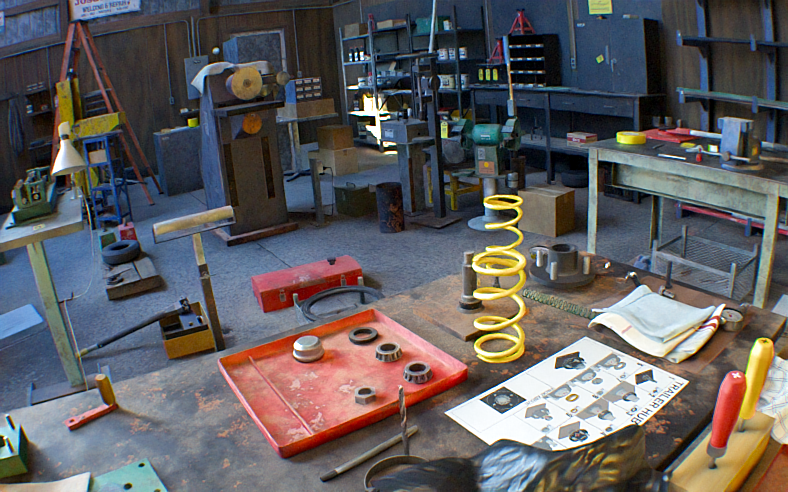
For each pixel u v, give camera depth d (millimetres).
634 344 796
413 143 4365
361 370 824
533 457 526
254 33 8401
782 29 3176
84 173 5098
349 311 1032
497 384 758
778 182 1580
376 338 912
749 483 517
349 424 672
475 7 6163
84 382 2221
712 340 775
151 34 7454
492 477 544
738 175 1750
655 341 780
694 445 1610
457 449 630
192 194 6315
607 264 1116
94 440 651
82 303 3296
